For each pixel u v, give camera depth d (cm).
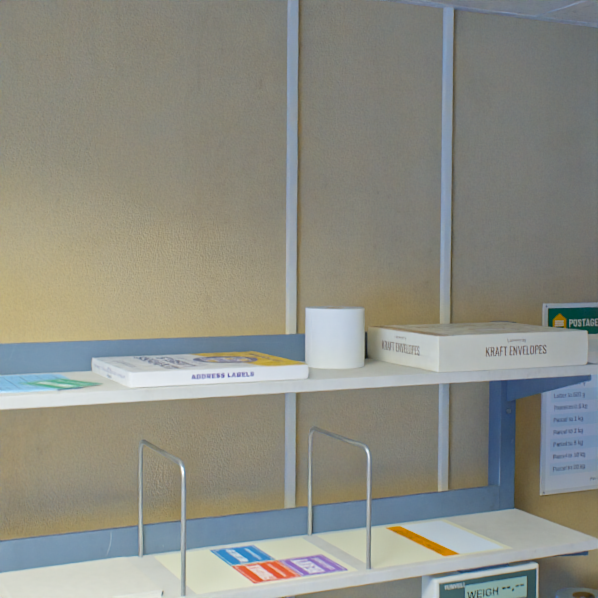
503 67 221.0
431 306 215.3
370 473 171.4
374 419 210.4
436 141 214.4
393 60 209.4
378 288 209.7
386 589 213.0
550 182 227.4
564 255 229.8
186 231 191.7
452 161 216.3
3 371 168.0
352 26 205.1
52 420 182.3
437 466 217.3
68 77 181.4
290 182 199.1
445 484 216.8
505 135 221.8
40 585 159.9
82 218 183.3
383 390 211.0
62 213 181.8
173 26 189.3
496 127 220.8
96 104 183.7
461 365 176.8
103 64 184.0
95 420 185.6
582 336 188.0
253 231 197.5
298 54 200.3
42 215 180.3
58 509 183.3
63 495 183.6
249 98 196.2
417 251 213.4
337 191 204.9
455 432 219.0
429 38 212.8
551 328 193.2
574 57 229.1
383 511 199.7
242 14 195.0
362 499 209.8
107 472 186.9
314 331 180.7
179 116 190.4
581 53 229.9
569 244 230.3
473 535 192.5
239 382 160.6
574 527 233.7
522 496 227.1
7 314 178.3
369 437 210.0
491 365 179.5
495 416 212.4
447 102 213.7
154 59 188.0
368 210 208.1
